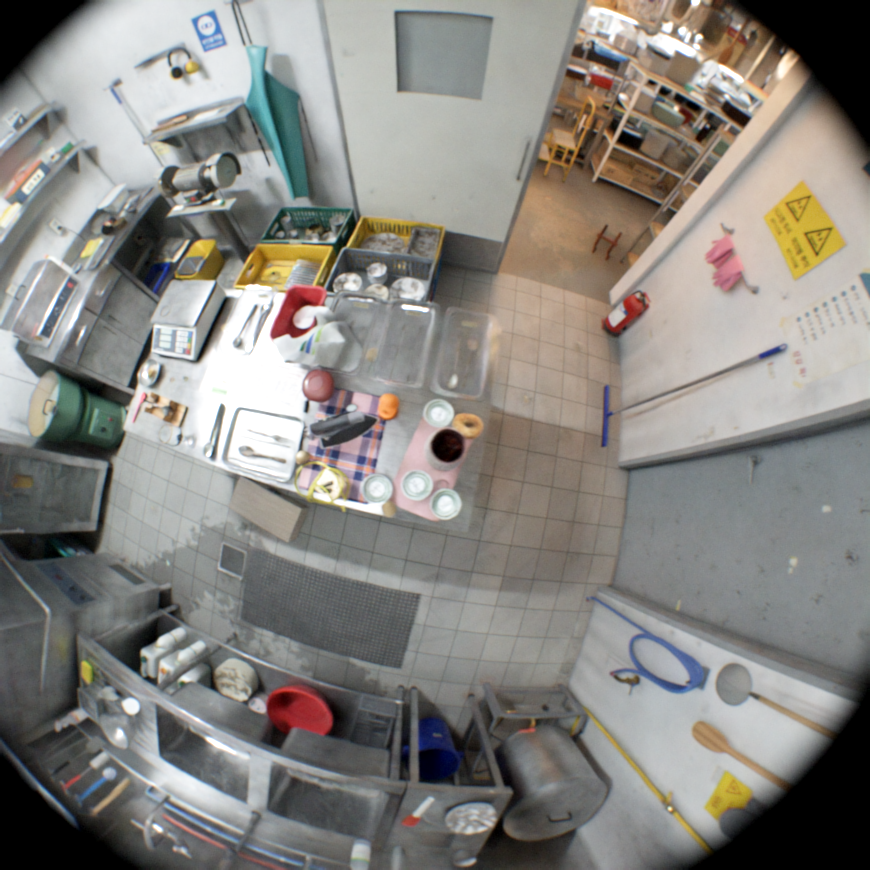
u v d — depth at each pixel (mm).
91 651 745
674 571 1126
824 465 483
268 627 1562
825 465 479
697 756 427
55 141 751
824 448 492
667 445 1343
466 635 1570
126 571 1409
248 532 1723
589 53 1373
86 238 1387
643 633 1014
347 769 745
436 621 1597
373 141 1233
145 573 1618
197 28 515
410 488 955
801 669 291
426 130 1129
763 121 440
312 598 1621
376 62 788
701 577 939
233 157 1242
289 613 1590
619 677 984
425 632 1579
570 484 1786
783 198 517
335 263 1589
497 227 1695
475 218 1669
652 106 1623
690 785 362
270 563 1678
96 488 1602
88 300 1294
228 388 1049
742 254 818
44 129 614
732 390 923
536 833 550
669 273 1409
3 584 574
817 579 400
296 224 1899
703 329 1130
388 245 1842
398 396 1039
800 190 425
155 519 1723
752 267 771
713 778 311
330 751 830
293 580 1646
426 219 1766
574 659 1492
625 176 2314
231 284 2183
